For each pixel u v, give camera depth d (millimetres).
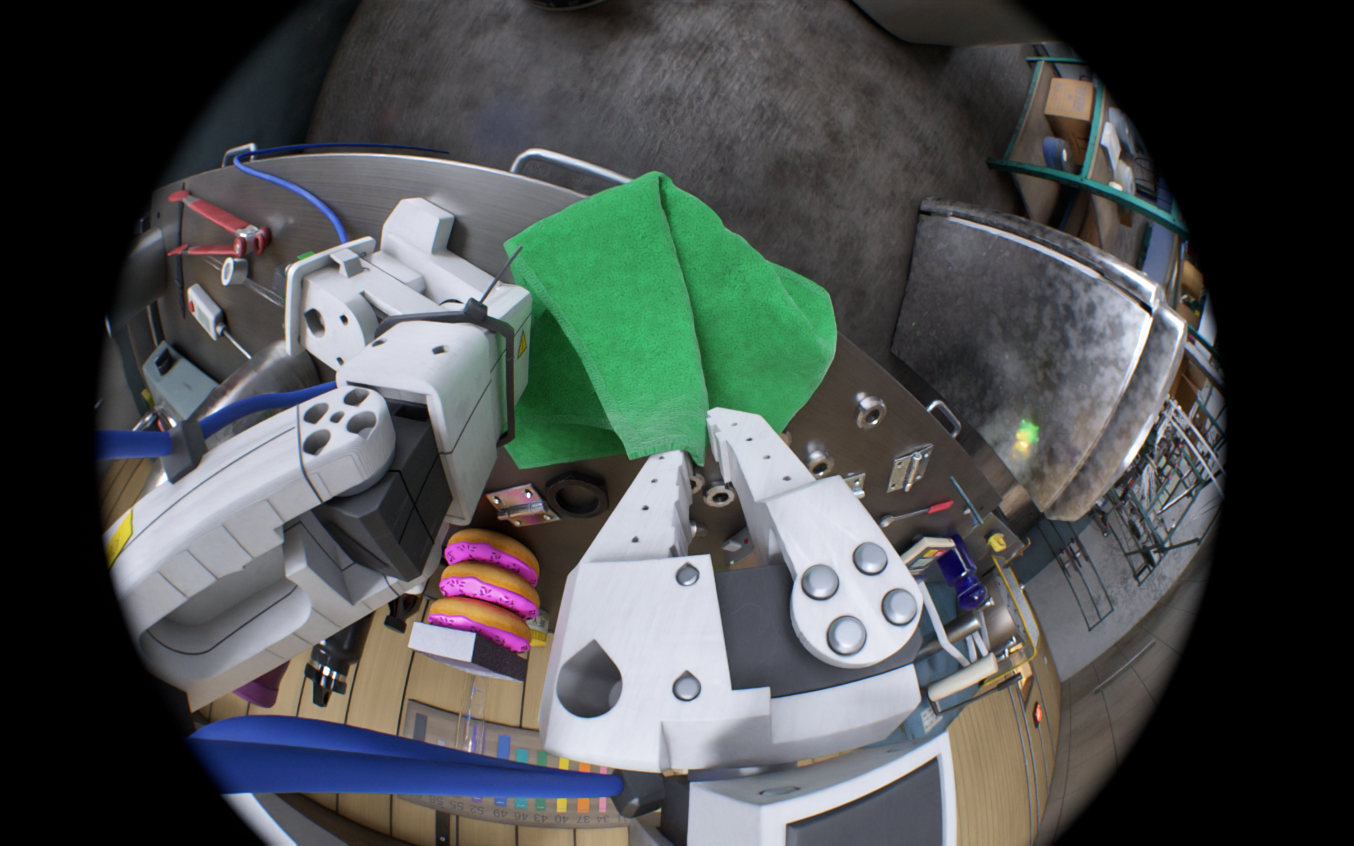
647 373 126
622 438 100
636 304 126
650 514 77
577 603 54
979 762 405
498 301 101
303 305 63
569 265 124
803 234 811
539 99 509
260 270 85
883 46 293
